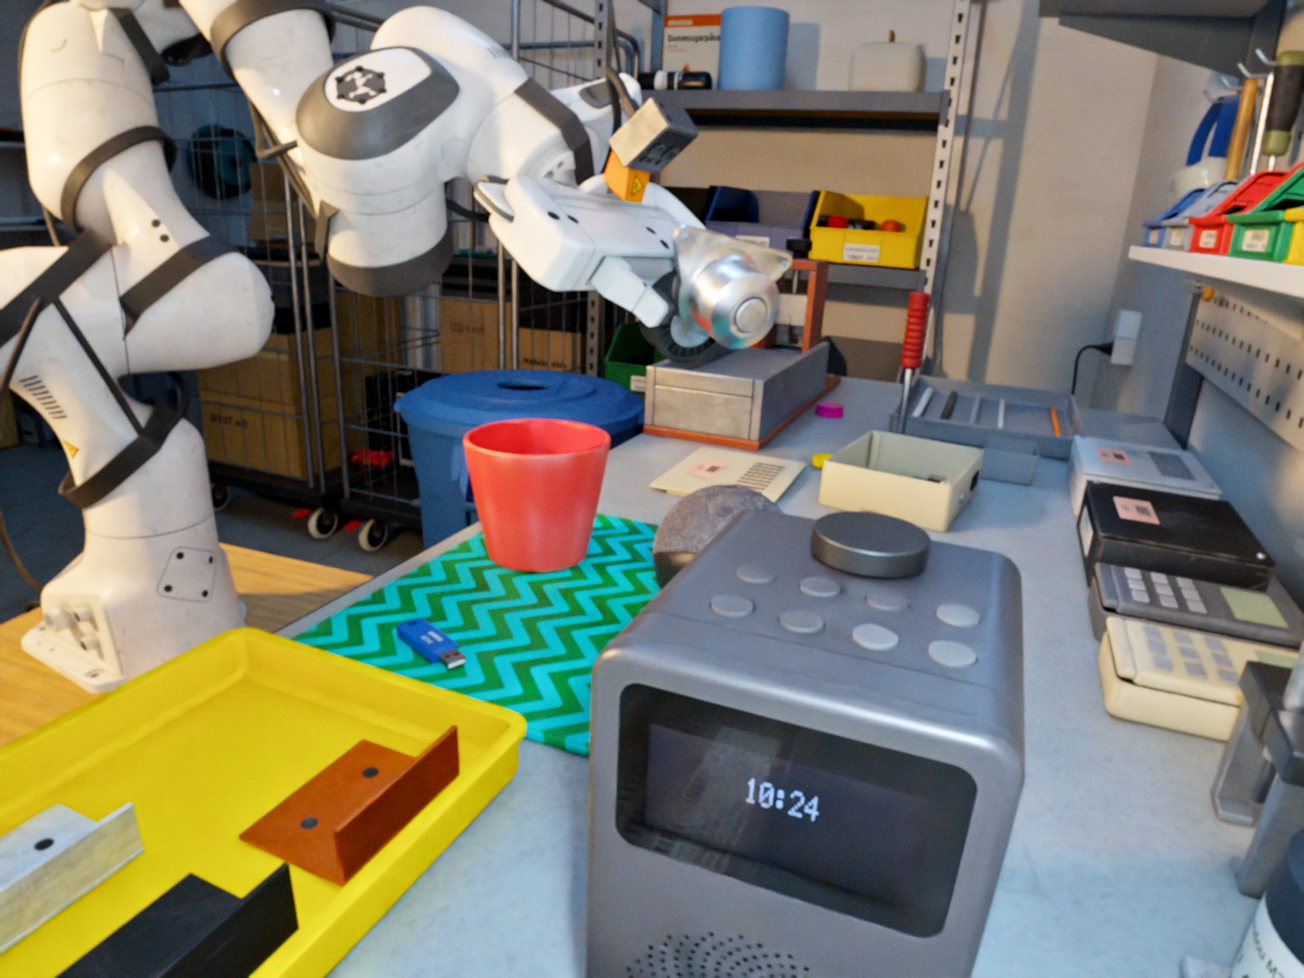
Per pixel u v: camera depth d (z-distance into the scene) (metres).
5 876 0.309
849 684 0.186
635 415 1.915
